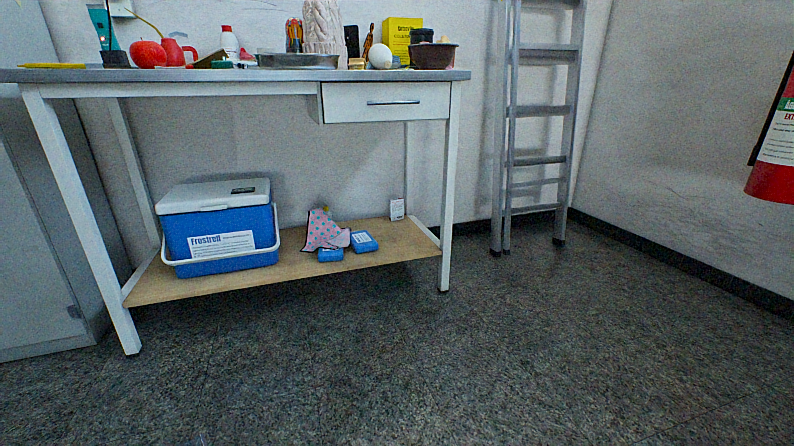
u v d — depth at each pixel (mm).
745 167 1315
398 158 1676
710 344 1131
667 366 1045
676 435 842
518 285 1466
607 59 1802
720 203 1406
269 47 1212
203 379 1011
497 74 1501
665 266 1608
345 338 1169
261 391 970
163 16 1203
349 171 1621
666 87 1546
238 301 1372
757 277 1322
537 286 1458
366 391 968
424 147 1699
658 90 1580
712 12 1353
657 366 1046
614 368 1039
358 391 968
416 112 1102
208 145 1393
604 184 1912
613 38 1756
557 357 1082
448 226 1302
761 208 1285
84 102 1220
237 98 1366
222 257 1144
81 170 1189
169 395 960
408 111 1093
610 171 1867
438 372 1030
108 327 1229
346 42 1270
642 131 1674
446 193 1246
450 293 1414
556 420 881
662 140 1591
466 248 1796
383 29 1383
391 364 1060
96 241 945
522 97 1772
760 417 885
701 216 1477
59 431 862
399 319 1261
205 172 1426
